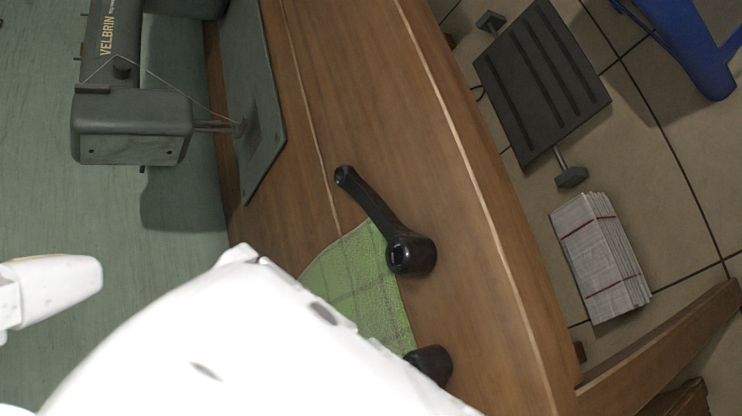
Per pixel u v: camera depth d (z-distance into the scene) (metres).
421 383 0.074
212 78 0.875
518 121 1.077
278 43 0.587
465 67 1.320
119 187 0.725
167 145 0.554
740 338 0.679
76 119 0.471
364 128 0.419
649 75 0.846
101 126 0.488
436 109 0.338
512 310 0.281
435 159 0.341
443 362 0.318
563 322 0.363
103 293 0.634
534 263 0.378
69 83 0.752
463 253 0.318
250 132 0.654
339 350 0.057
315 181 0.499
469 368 0.311
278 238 0.587
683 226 0.796
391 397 0.054
